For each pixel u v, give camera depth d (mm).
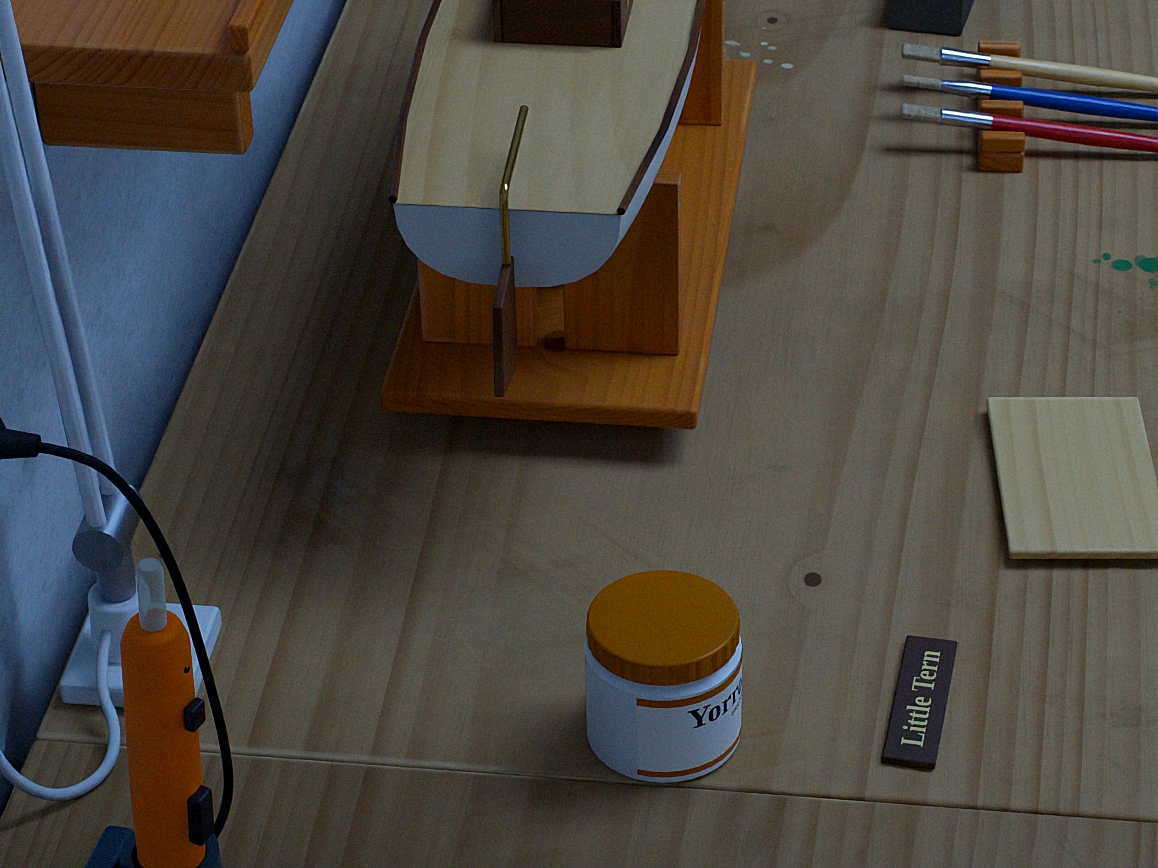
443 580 1300
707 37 1534
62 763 1207
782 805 1177
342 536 1328
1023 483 1334
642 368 1379
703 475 1360
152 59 1127
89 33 1137
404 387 1371
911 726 1209
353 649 1263
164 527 1336
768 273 1500
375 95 1661
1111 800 1176
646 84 1324
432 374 1379
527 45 1358
